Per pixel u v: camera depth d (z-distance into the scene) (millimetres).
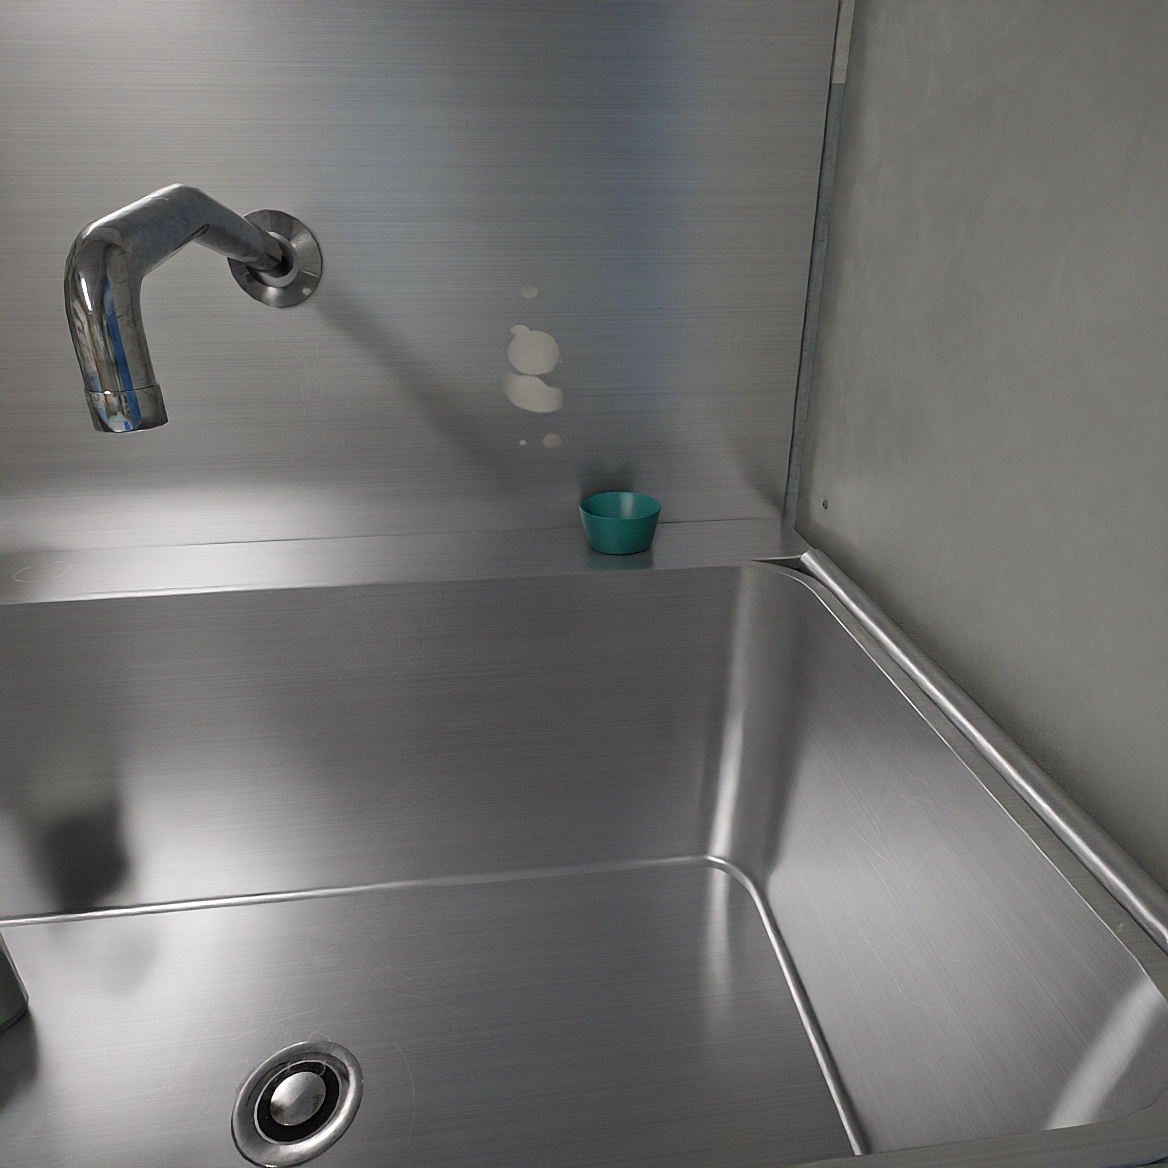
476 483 634
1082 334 341
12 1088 504
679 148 550
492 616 579
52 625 542
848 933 491
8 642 543
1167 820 310
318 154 526
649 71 528
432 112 523
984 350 409
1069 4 338
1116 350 322
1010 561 397
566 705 613
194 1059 521
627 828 663
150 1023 545
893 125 487
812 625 547
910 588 496
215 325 563
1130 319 315
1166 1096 232
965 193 418
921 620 485
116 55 491
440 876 658
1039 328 367
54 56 487
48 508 603
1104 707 339
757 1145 472
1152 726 315
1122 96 313
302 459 610
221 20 490
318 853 636
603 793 648
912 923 418
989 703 421
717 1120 485
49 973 581
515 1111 490
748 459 653
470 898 643
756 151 556
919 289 467
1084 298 338
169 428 589
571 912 630
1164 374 300
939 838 394
